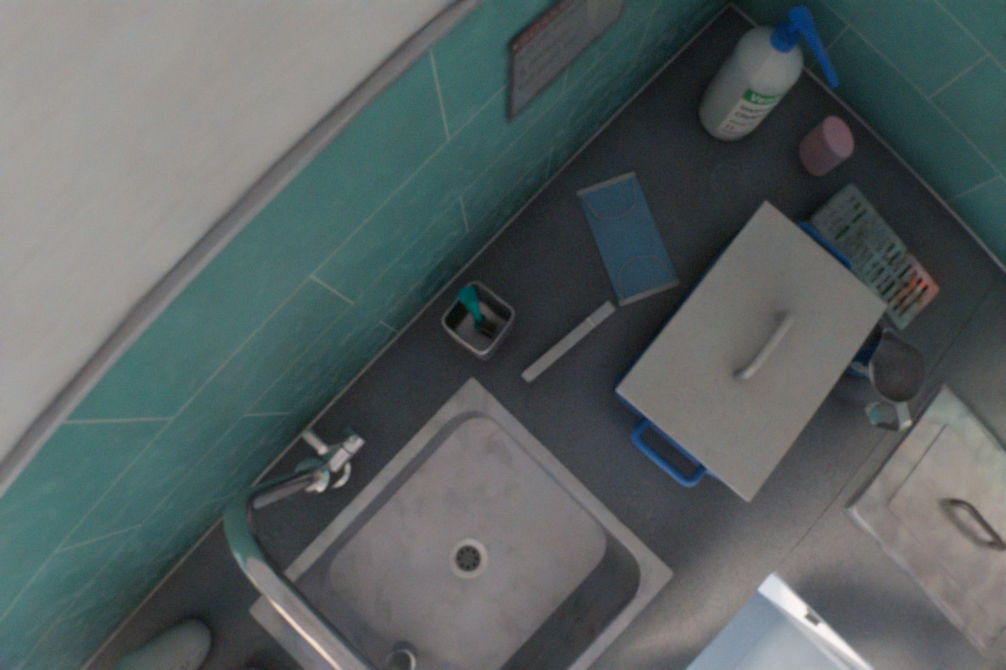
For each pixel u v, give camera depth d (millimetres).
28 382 255
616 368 778
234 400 481
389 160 382
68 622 531
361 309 574
